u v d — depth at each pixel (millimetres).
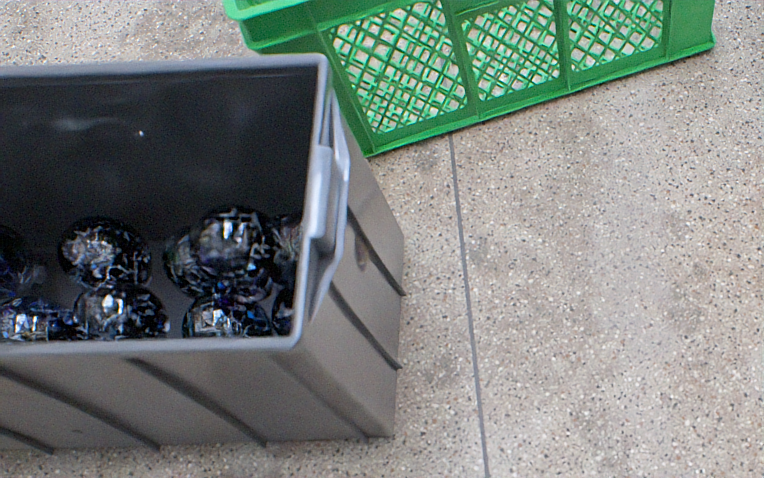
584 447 887
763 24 1070
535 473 878
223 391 727
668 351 922
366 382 794
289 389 722
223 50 1065
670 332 930
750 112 1025
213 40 1070
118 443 868
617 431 892
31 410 764
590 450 886
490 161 1006
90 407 762
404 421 899
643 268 956
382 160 1008
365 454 887
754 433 890
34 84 692
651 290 947
